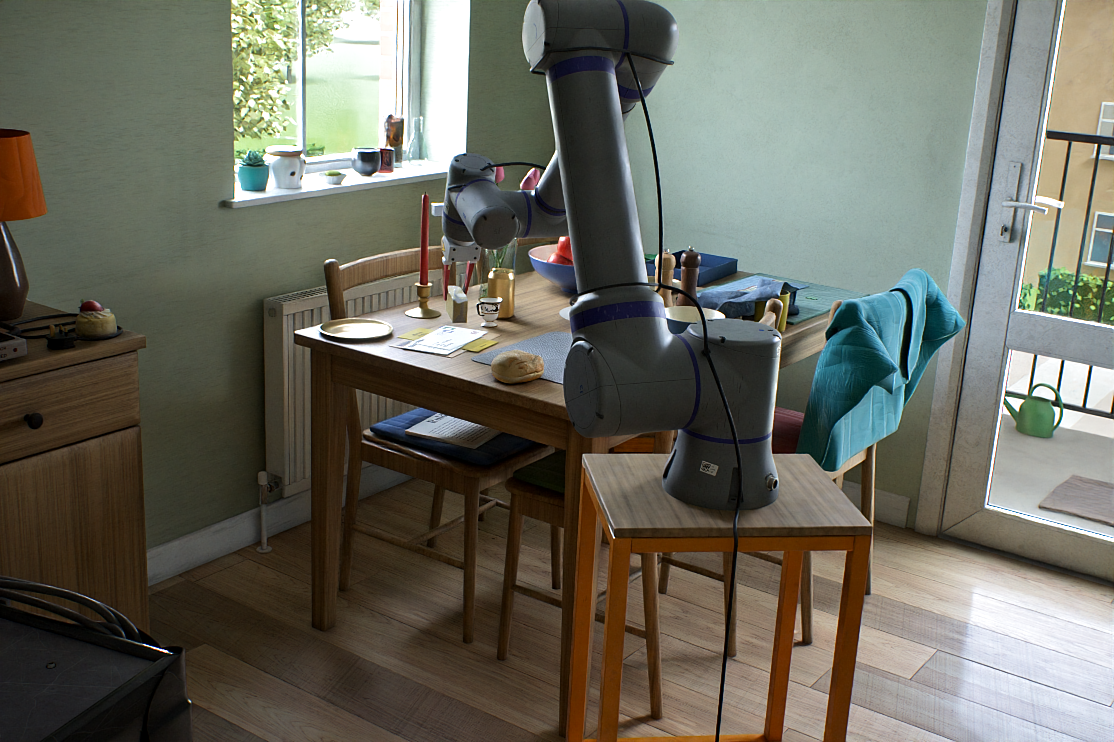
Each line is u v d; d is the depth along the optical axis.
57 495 2.593
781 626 2.541
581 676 2.516
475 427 3.274
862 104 3.832
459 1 4.003
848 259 3.958
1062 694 3.111
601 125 2.165
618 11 2.222
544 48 2.186
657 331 2.110
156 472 3.369
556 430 2.676
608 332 2.090
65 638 1.032
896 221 3.846
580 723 2.546
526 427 2.721
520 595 3.462
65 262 3.022
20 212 2.642
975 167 3.664
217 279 3.401
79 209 3.023
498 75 4.165
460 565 3.172
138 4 3.038
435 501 3.668
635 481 2.293
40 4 2.839
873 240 3.899
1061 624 3.455
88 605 1.051
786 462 2.420
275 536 3.739
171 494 3.425
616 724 2.201
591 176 2.150
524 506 3.004
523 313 3.286
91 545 2.686
